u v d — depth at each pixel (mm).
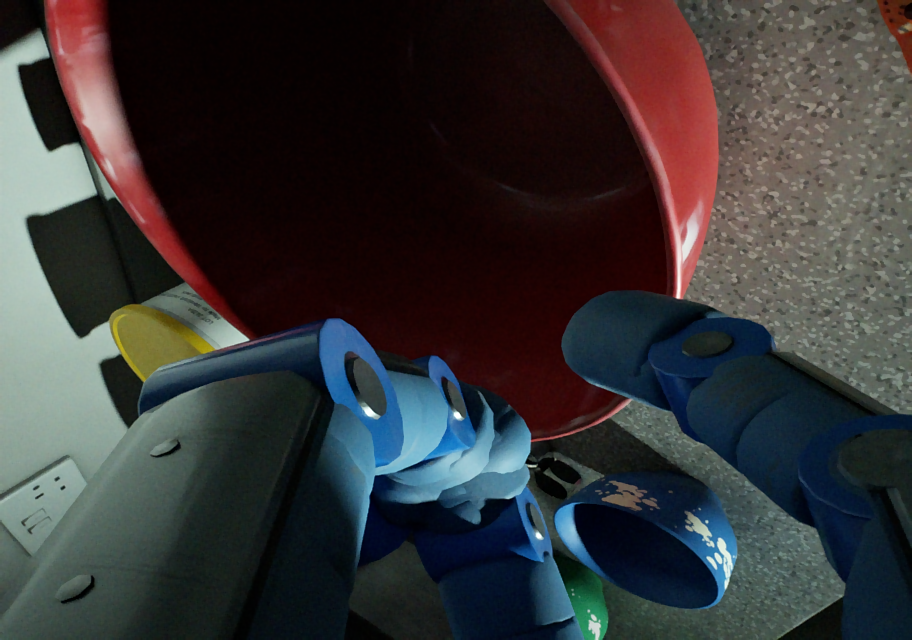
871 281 356
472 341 403
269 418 59
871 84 301
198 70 382
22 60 512
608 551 555
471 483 115
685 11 323
